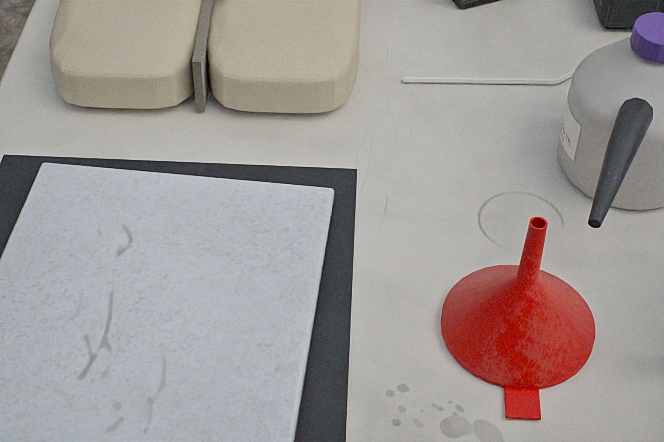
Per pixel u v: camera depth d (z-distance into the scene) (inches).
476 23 46.16
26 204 37.36
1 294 34.56
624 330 34.82
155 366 32.71
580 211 38.50
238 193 37.86
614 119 36.24
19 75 43.33
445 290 35.88
